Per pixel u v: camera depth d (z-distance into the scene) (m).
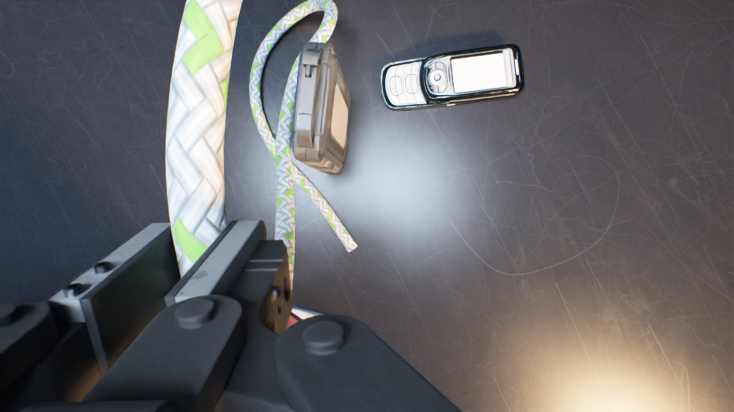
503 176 0.437
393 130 0.441
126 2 0.452
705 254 0.429
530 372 0.438
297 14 0.421
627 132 0.430
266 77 0.446
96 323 0.067
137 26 0.452
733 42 0.424
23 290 0.462
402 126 0.441
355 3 0.441
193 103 0.085
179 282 0.070
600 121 0.431
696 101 0.427
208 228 0.089
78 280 0.072
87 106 0.456
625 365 0.434
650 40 0.428
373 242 0.444
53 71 0.457
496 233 0.438
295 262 0.448
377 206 0.443
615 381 0.435
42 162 0.459
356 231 0.445
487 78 0.414
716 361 0.430
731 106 0.425
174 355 0.050
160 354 0.051
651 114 0.429
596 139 0.432
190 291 0.067
